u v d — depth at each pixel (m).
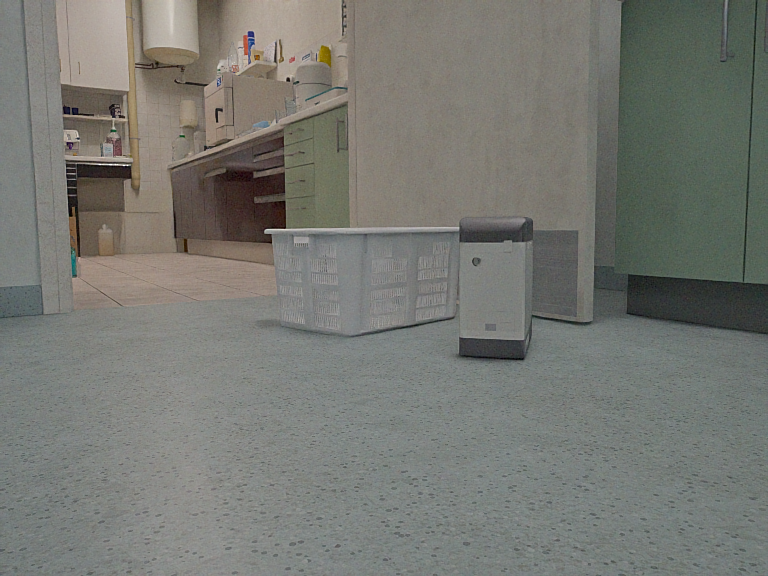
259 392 0.961
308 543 0.504
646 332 1.448
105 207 5.835
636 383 0.992
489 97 1.760
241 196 4.330
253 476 0.640
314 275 1.466
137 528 0.532
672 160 1.523
